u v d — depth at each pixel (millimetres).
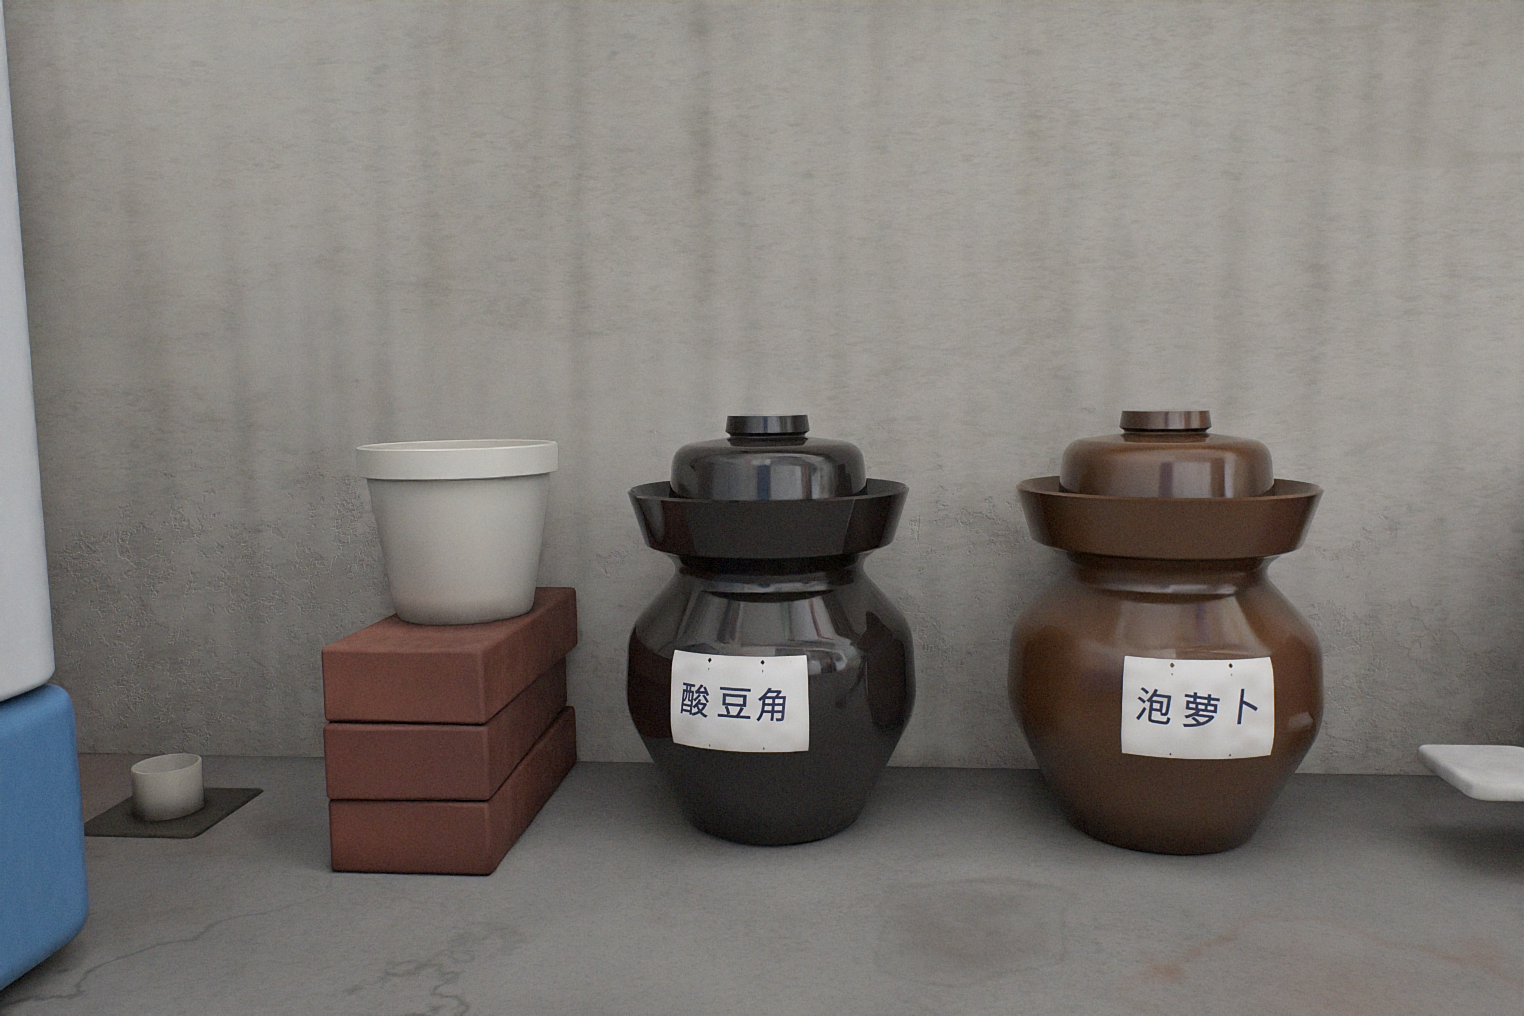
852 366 969
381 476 824
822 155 954
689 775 814
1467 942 677
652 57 958
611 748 1024
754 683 772
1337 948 672
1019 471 966
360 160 989
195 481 1034
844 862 802
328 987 644
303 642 1040
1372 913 715
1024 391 959
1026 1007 613
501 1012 615
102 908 747
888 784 957
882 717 805
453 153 982
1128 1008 611
